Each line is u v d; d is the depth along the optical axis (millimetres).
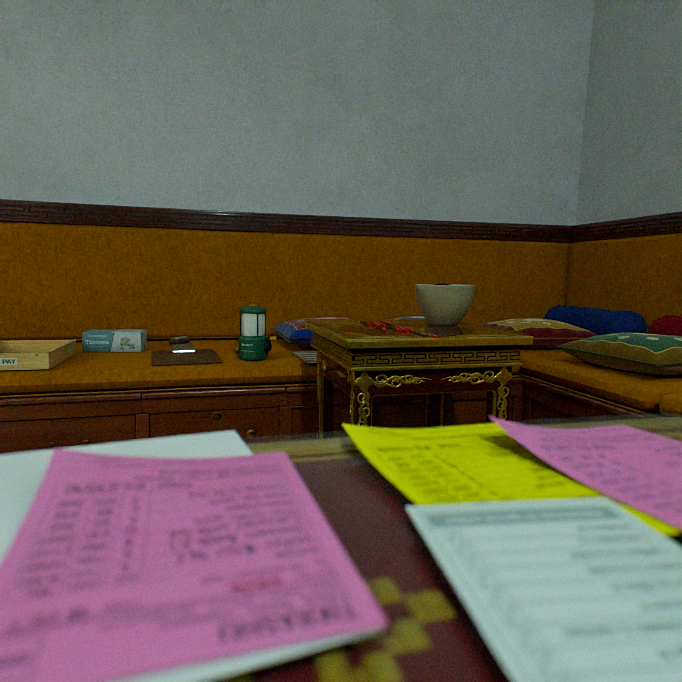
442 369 1358
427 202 2732
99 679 192
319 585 248
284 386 1848
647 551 287
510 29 2730
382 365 1299
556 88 2836
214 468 392
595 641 217
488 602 239
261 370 1797
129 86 2320
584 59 2856
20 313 2220
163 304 2356
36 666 198
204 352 2017
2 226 2169
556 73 2825
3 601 236
